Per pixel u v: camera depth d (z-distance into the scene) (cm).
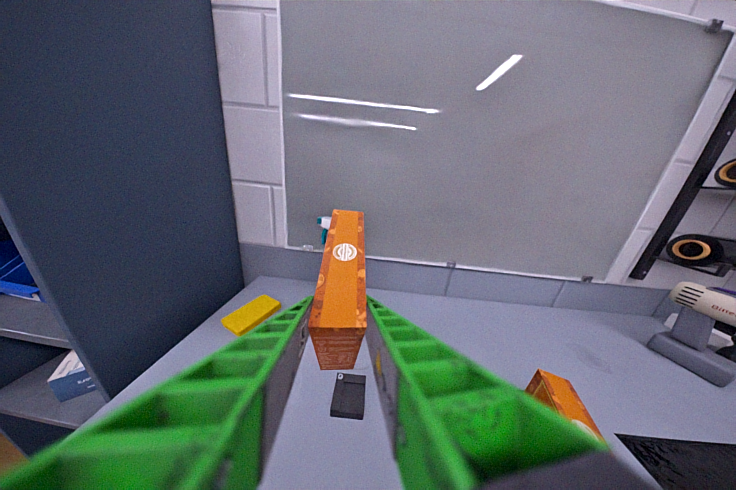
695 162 44.1
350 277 13.0
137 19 26.2
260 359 5.5
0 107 16.8
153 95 29.7
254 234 54.5
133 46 26.3
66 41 20.2
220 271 48.9
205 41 37.1
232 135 46.0
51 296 21.5
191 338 34.7
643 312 59.0
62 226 21.9
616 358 40.8
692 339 39.4
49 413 32.3
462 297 59.2
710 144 41.9
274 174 48.7
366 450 22.9
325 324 10.2
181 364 30.0
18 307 27.7
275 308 44.1
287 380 6.3
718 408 30.9
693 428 27.7
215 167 43.7
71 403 34.3
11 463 46.5
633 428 27.4
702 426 28.0
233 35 39.4
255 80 42.0
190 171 37.7
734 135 41.7
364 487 19.9
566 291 57.3
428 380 5.1
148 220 31.3
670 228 47.7
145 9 27.0
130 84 26.7
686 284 40.7
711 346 45.8
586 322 52.7
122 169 27.1
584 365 38.3
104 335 26.8
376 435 24.4
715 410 30.6
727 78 38.2
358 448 23.0
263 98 43.2
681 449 25.0
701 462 23.5
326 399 27.9
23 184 18.8
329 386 29.7
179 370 29.1
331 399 28.0
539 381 23.1
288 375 6.5
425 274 56.9
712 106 40.1
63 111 20.9
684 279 54.7
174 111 33.3
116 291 27.9
